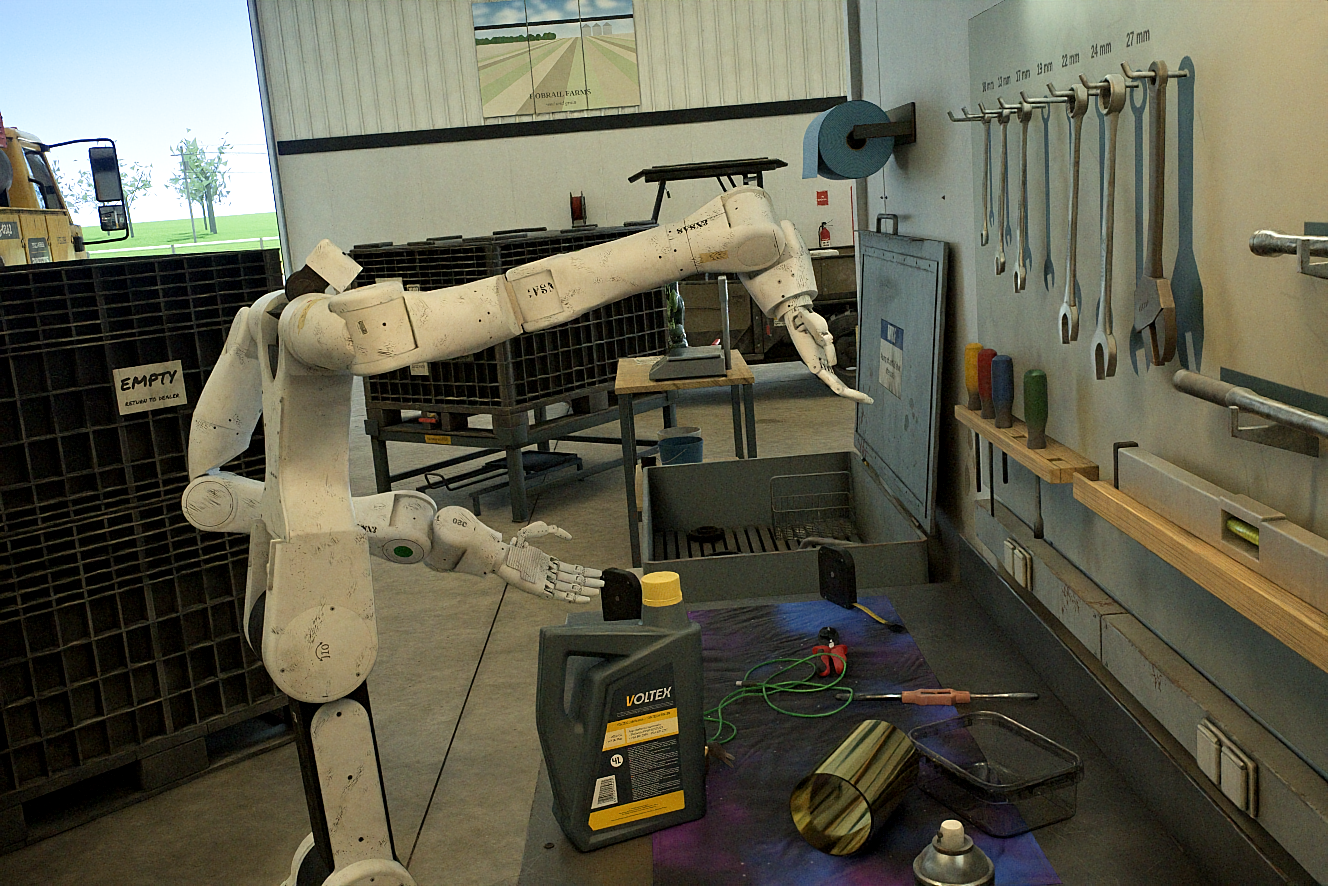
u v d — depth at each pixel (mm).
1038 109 1732
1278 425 1063
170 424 3836
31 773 3629
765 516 3370
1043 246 1757
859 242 3292
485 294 1734
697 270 1789
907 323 2677
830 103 17226
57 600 3642
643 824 1498
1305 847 1115
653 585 1485
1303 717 1131
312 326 1644
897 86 2768
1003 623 2052
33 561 3544
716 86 17181
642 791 1492
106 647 3751
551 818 1560
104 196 10108
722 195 1789
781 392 10392
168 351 3771
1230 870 1260
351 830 1912
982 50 1985
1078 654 1830
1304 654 962
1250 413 1098
